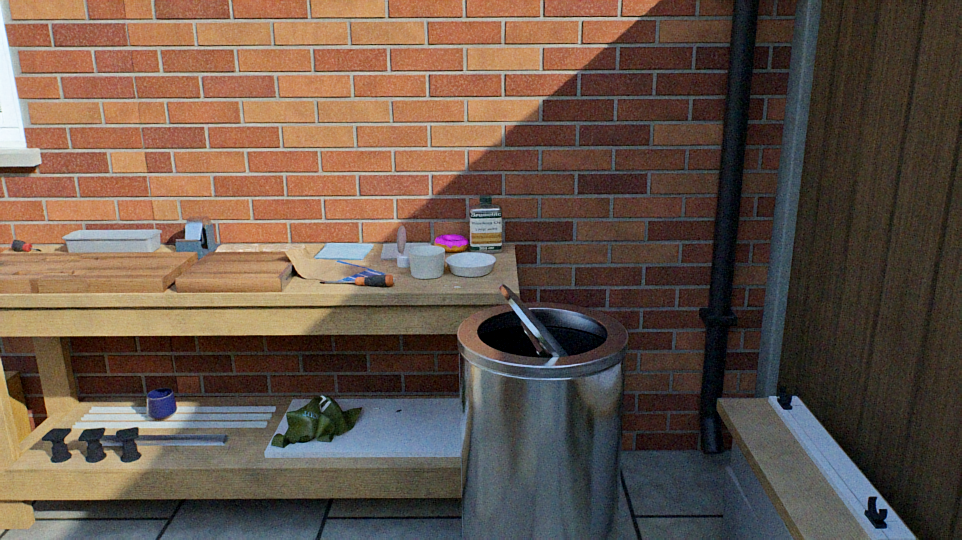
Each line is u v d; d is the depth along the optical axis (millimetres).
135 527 2236
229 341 2500
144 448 2228
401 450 2176
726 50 2230
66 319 1993
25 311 1986
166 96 2269
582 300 2459
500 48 2229
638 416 2583
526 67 2245
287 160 2325
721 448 2460
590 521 1661
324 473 2130
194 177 2340
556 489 1605
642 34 2217
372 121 2291
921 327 1607
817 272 2145
